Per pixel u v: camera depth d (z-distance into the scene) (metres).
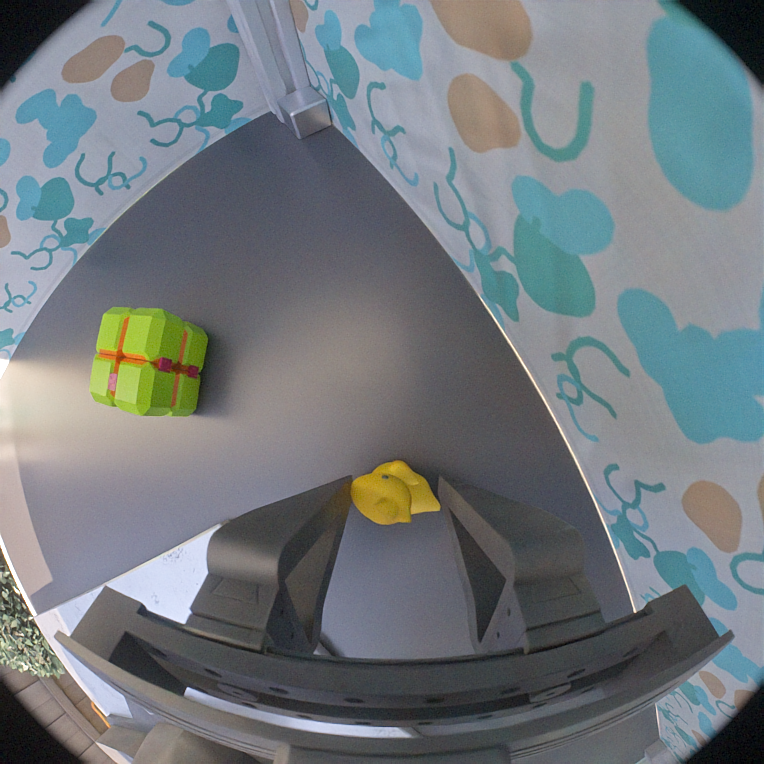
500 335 0.164
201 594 0.056
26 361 0.177
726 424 0.050
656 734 0.108
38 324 0.180
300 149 0.181
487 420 0.160
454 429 0.160
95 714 0.597
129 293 0.175
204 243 0.176
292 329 0.168
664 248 0.050
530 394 0.161
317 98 0.156
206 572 0.145
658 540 0.099
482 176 0.098
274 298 0.170
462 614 0.150
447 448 0.160
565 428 0.152
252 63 0.133
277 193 0.177
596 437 0.125
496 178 0.092
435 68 0.071
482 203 0.110
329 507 0.104
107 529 0.160
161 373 0.127
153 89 0.108
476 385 0.162
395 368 0.164
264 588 0.061
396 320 0.166
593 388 0.111
